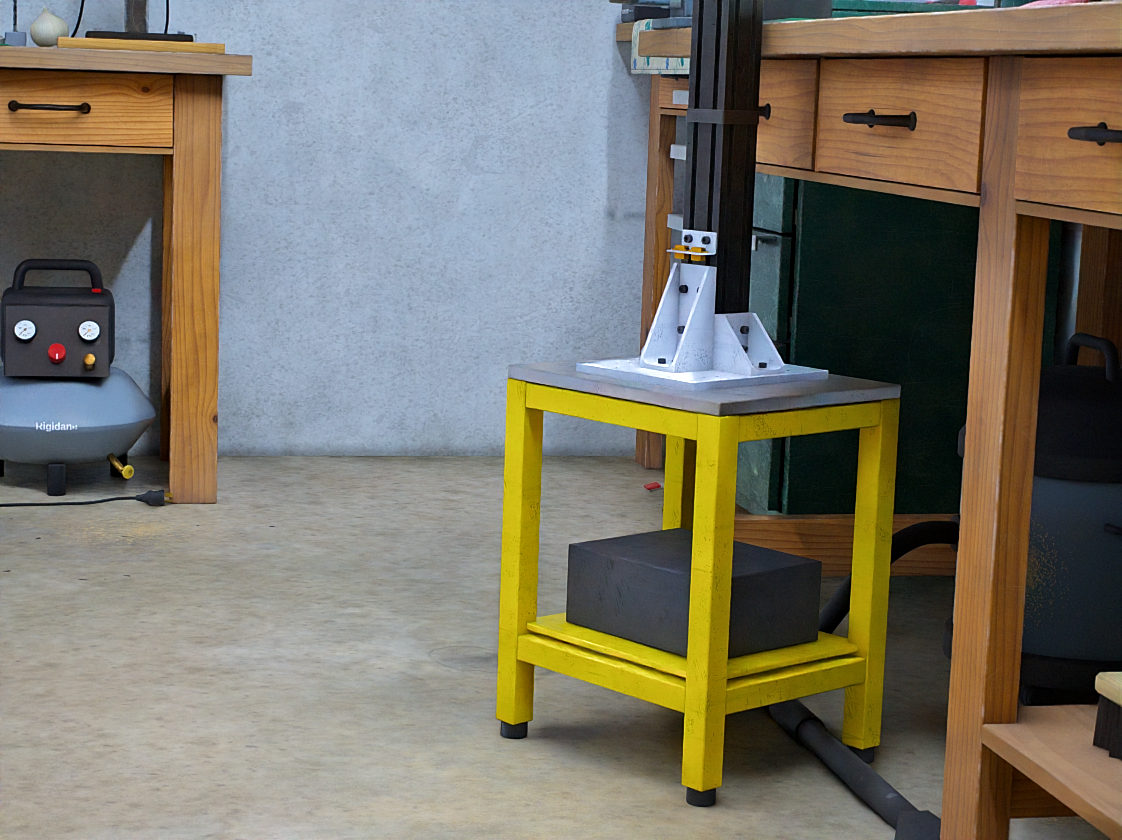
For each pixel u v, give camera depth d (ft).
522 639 9.196
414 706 9.739
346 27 15.628
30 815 8.148
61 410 14.058
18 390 14.121
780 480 11.766
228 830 8.063
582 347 16.325
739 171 8.888
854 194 11.488
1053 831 8.380
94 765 8.757
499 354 16.206
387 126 15.791
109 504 13.986
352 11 15.620
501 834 8.126
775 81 9.430
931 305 11.665
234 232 15.684
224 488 14.661
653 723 9.611
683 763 8.541
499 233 16.071
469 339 16.144
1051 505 9.729
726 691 8.506
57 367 14.115
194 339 13.946
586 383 8.789
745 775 8.929
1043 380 9.986
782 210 11.510
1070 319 11.855
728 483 8.349
